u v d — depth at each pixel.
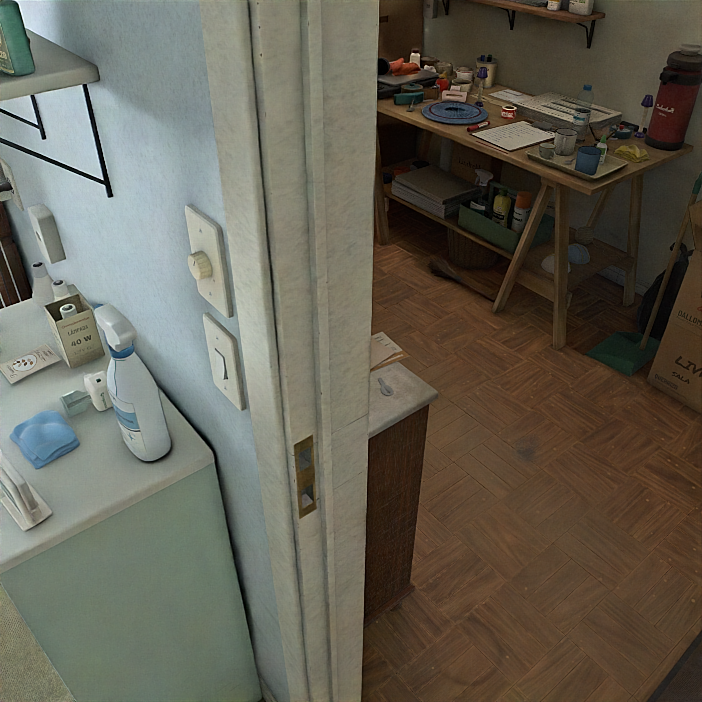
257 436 0.822
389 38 3.285
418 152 3.611
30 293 2.000
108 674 1.130
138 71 0.704
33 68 0.767
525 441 2.262
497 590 1.808
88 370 1.167
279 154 0.558
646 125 2.667
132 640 1.125
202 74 0.589
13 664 1.628
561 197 2.361
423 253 3.299
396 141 3.675
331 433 0.813
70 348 1.148
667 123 2.405
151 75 0.680
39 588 0.924
